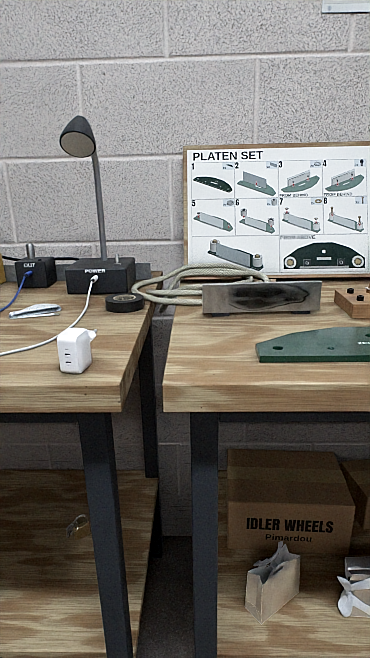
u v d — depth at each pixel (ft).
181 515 4.586
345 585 2.711
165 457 4.338
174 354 1.917
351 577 2.674
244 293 2.380
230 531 3.243
